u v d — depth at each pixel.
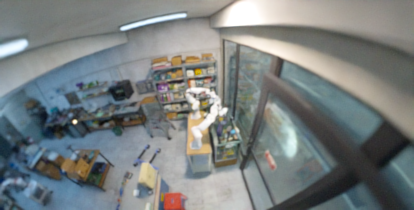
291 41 0.770
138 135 3.556
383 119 0.230
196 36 2.879
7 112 1.758
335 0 0.220
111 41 1.996
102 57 2.809
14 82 0.407
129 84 3.344
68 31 0.737
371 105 0.290
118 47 2.747
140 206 1.235
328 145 0.505
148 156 2.904
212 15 2.291
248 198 1.902
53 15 0.344
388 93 0.196
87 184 1.957
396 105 0.165
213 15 2.204
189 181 2.328
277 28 0.887
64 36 0.809
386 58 0.181
